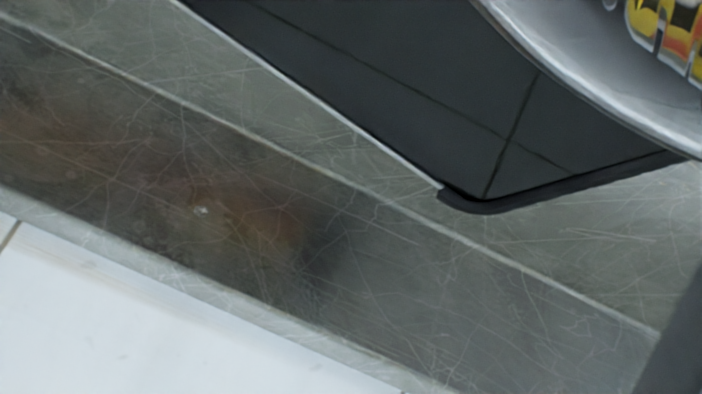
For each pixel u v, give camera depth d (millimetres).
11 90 663
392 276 716
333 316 686
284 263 688
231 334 702
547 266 757
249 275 674
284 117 701
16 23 683
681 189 681
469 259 747
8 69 668
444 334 713
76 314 666
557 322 754
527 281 759
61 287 670
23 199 638
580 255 742
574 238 731
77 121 672
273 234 693
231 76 684
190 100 706
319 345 687
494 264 754
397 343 696
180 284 668
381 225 730
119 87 694
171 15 657
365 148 707
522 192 655
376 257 717
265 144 719
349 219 721
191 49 674
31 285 663
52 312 661
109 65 696
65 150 660
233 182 698
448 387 697
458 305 727
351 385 720
